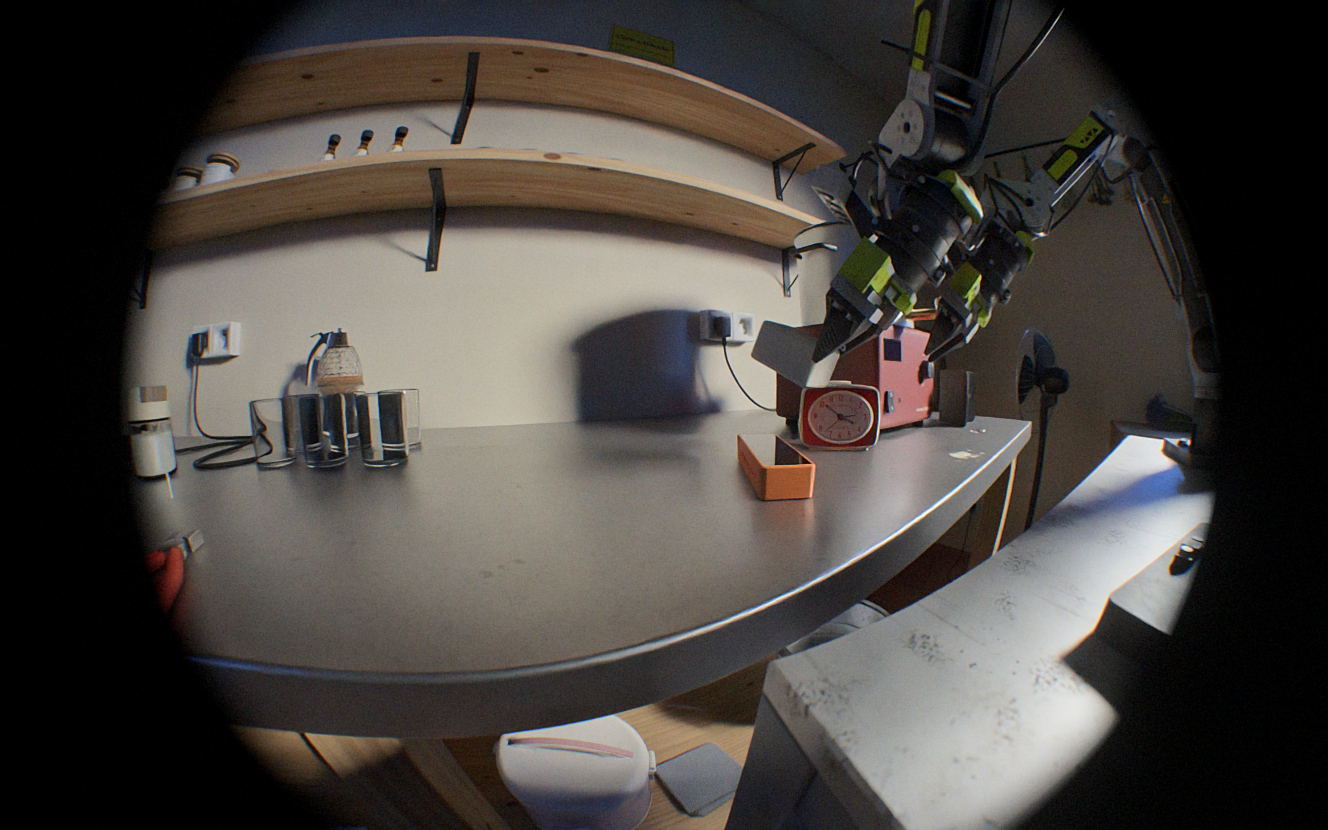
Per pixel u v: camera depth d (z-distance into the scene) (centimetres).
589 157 52.9
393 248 54.6
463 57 41.6
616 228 76.7
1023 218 24.3
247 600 6.7
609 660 11.1
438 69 42.4
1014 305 118.3
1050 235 91.9
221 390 34.4
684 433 60.3
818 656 9.1
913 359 54.1
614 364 78.8
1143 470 13.7
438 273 60.1
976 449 37.9
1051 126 70.7
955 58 14.0
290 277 42.6
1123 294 63.2
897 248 24.6
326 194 37.5
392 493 25.3
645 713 66.9
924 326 145.3
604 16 66.9
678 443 52.1
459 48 38.7
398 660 8.2
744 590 15.6
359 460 34.1
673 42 77.8
